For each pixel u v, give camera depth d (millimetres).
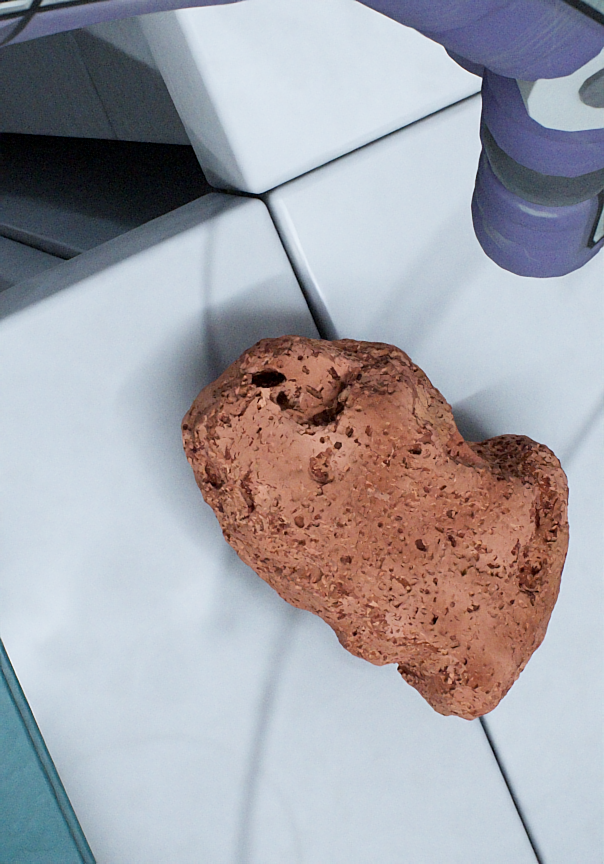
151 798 338
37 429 318
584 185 146
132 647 332
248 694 341
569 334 352
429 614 312
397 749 355
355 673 348
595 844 376
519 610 319
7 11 95
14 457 317
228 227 324
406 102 331
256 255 327
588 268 351
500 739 363
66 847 314
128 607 330
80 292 317
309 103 325
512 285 346
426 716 356
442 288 341
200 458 306
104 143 760
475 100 337
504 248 159
